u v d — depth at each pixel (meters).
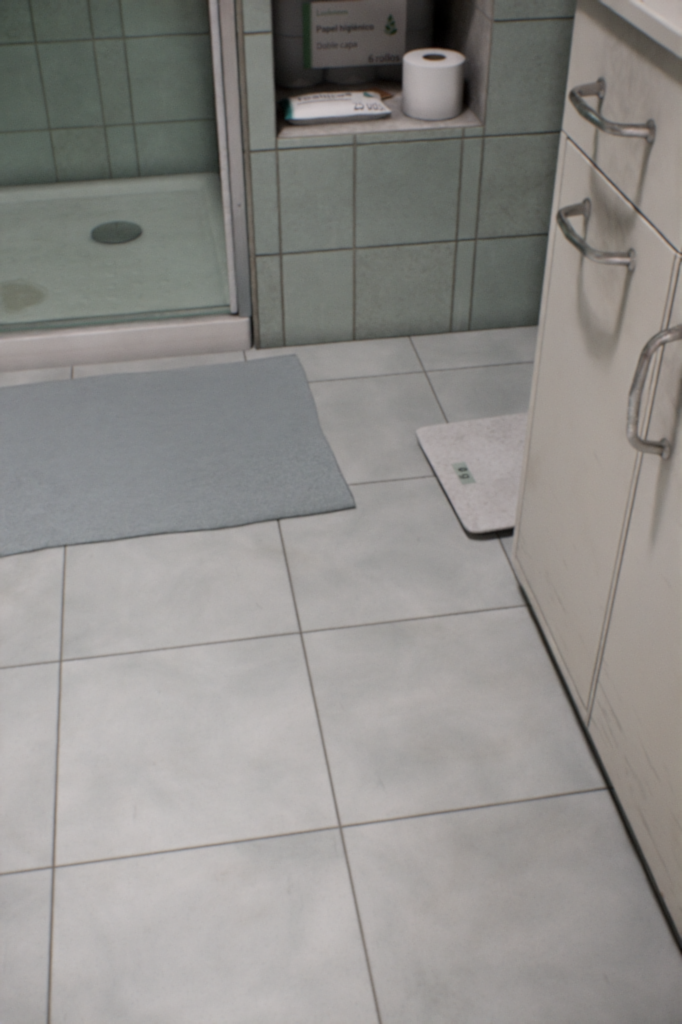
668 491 1.057
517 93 1.988
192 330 2.169
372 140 1.996
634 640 1.181
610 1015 1.138
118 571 1.691
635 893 1.251
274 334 2.204
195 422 2.005
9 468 1.896
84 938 1.210
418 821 1.330
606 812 1.338
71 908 1.239
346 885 1.261
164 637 1.578
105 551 1.729
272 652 1.554
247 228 2.080
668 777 1.128
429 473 1.887
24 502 1.821
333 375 2.140
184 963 1.187
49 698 1.488
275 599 1.640
